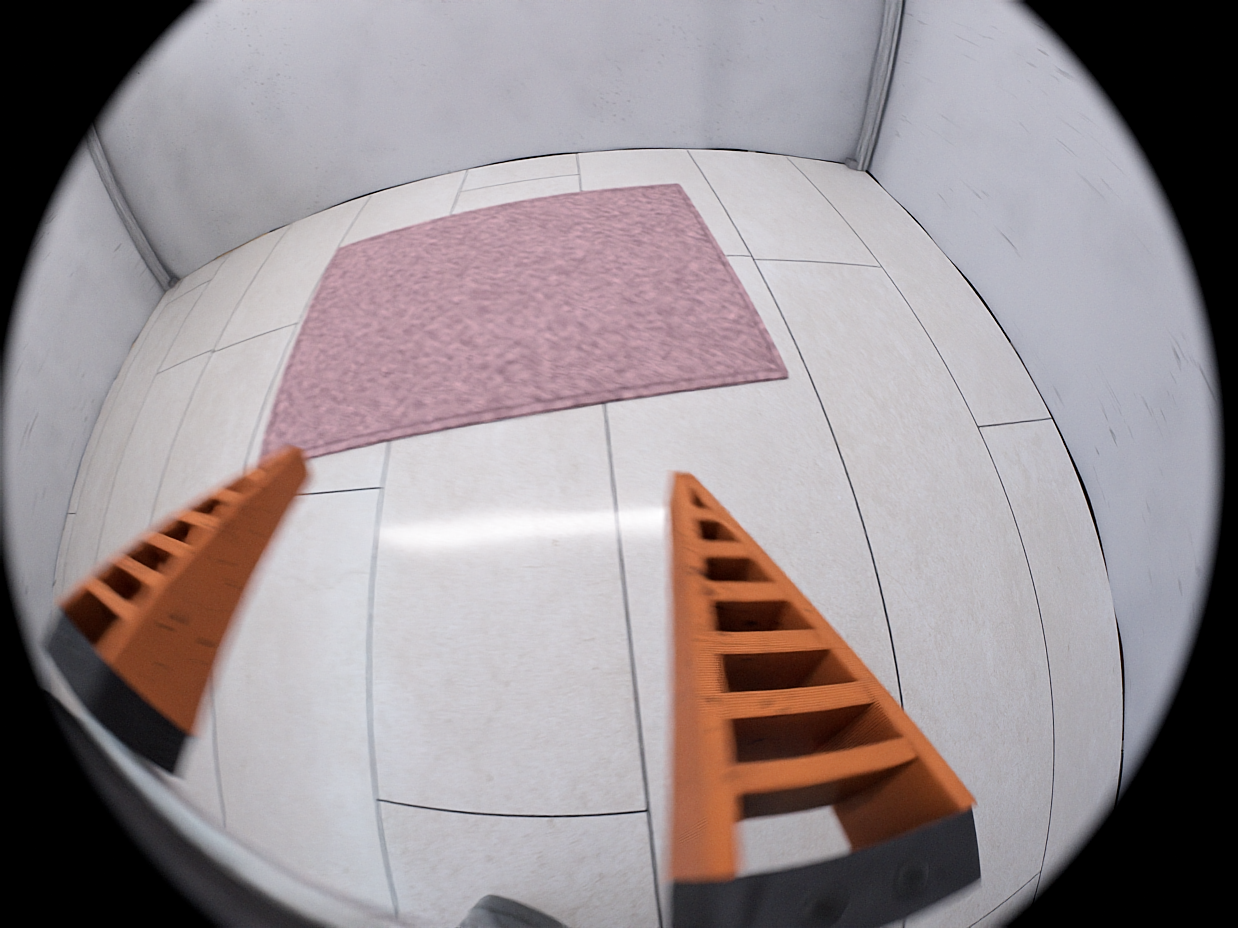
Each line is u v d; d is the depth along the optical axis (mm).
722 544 73
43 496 253
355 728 234
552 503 316
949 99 338
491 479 327
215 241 577
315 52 349
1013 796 161
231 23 210
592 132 587
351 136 509
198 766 190
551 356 380
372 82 434
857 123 548
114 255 395
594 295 418
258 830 173
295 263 521
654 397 359
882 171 573
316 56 356
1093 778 127
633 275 432
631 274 433
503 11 383
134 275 477
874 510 302
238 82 321
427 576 291
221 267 576
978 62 241
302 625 269
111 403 429
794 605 61
